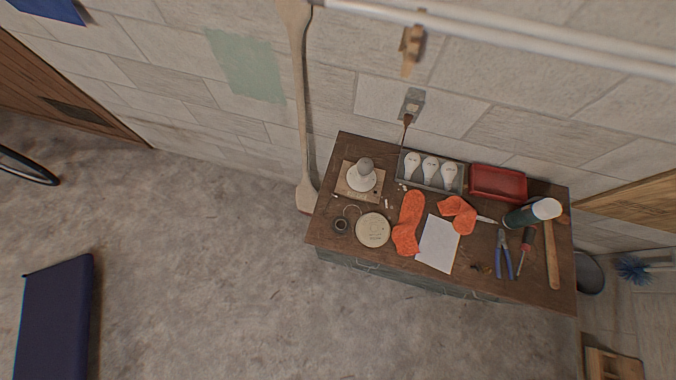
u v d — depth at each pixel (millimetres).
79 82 1287
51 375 1296
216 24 736
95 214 1731
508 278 862
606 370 1311
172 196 1795
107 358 1439
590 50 442
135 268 1616
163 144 1813
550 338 1552
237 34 745
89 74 1189
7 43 1106
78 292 1410
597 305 1474
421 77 714
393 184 974
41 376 1307
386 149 1028
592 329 1466
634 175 846
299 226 1749
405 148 1033
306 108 987
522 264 881
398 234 895
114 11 793
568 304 839
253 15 677
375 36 639
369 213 896
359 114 933
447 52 629
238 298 1573
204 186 1830
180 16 744
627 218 1055
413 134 958
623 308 1344
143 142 1844
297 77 763
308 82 852
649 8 454
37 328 1398
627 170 834
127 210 1748
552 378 1477
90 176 1828
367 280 1637
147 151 1915
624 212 1021
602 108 654
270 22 683
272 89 931
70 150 1897
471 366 1485
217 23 731
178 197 1794
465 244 899
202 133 1460
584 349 1481
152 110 1359
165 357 1450
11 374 1398
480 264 876
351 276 1642
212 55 856
